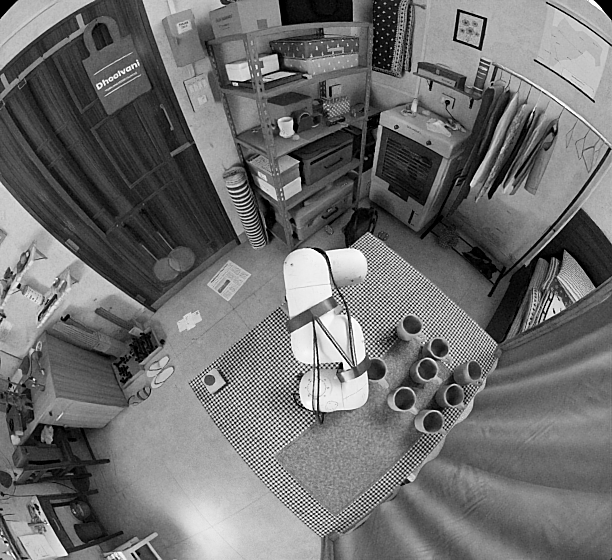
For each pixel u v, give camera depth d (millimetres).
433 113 1367
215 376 796
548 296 994
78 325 1279
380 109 1777
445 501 398
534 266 1382
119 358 1637
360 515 581
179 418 1454
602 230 756
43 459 684
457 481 423
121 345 1656
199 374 853
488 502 271
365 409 756
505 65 702
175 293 1898
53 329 1100
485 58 736
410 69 1256
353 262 475
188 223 1548
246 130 1337
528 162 889
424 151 1331
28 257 668
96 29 314
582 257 982
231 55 877
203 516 1108
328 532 558
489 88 774
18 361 888
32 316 909
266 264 1973
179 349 1693
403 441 690
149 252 1430
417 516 417
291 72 891
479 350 802
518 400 472
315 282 389
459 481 417
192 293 1906
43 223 745
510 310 1271
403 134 1362
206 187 1453
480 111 924
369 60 964
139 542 785
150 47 581
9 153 378
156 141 996
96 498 1058
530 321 1002
